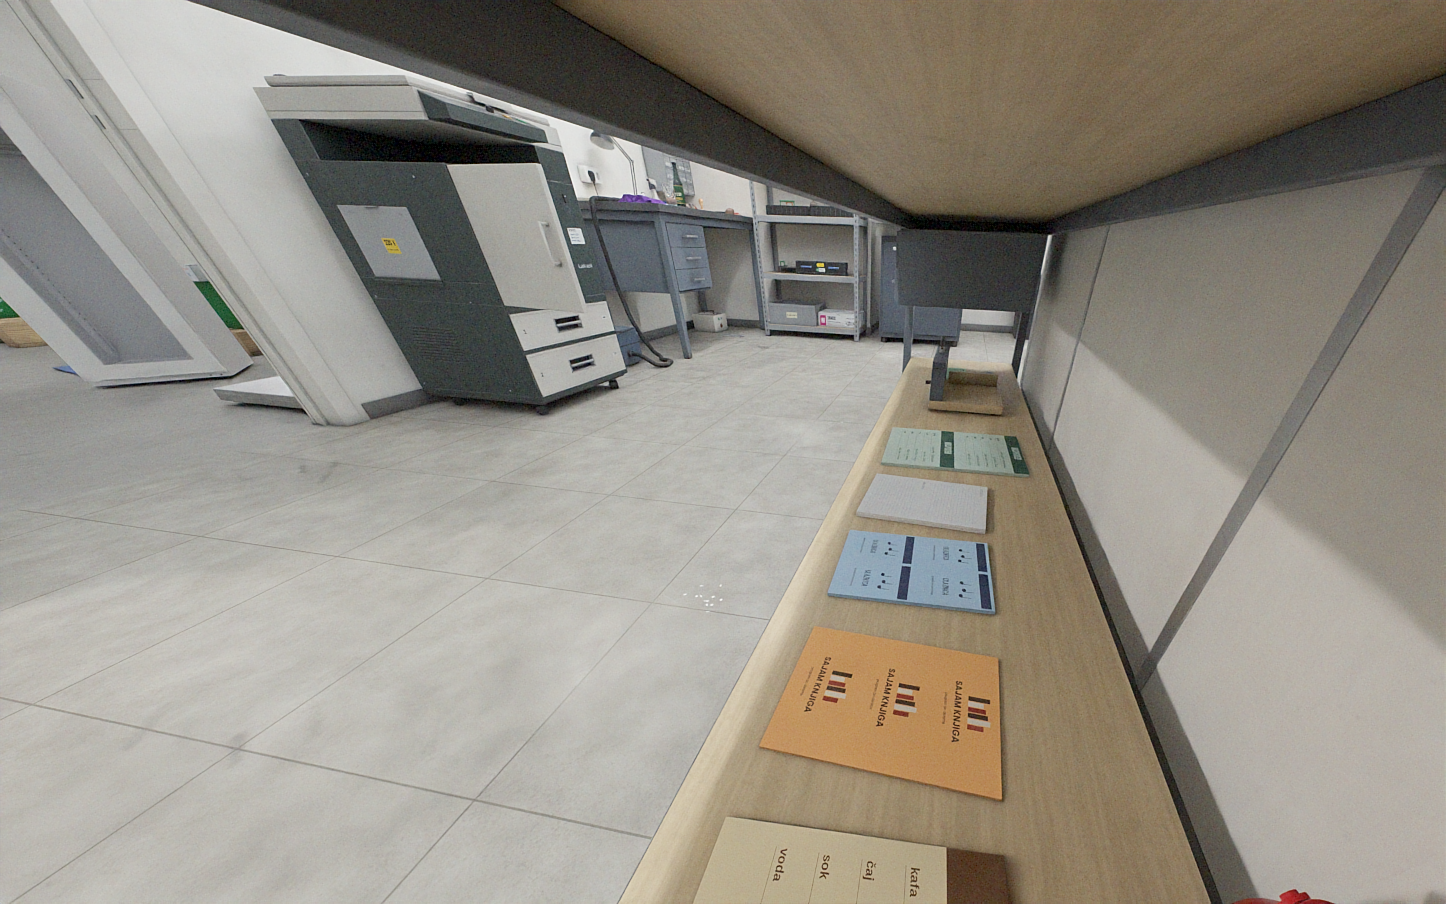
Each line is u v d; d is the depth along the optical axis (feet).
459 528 4.114
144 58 4.339
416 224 5.349
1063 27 0.868
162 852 1.936
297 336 5.538
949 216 5.979
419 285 5.780
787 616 2.382
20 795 2.107
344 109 4.791
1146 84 1.139
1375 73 1.020
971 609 2.447
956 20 0.858
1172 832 1.549
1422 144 1.036
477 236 5.321
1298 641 1.477
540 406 6.668
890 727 1.835
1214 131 1.532
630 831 2.065
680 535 4.138
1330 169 1.298
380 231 5.460
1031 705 1.964
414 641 2.971
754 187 12.143
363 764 2.281
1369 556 1.272
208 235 4.857
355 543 3.866
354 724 2.463
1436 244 1.192
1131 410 3.060
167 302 7.040
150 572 3.462
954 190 3.328
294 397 6.330
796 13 0.855
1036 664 2.161
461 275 5.613
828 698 1.942
